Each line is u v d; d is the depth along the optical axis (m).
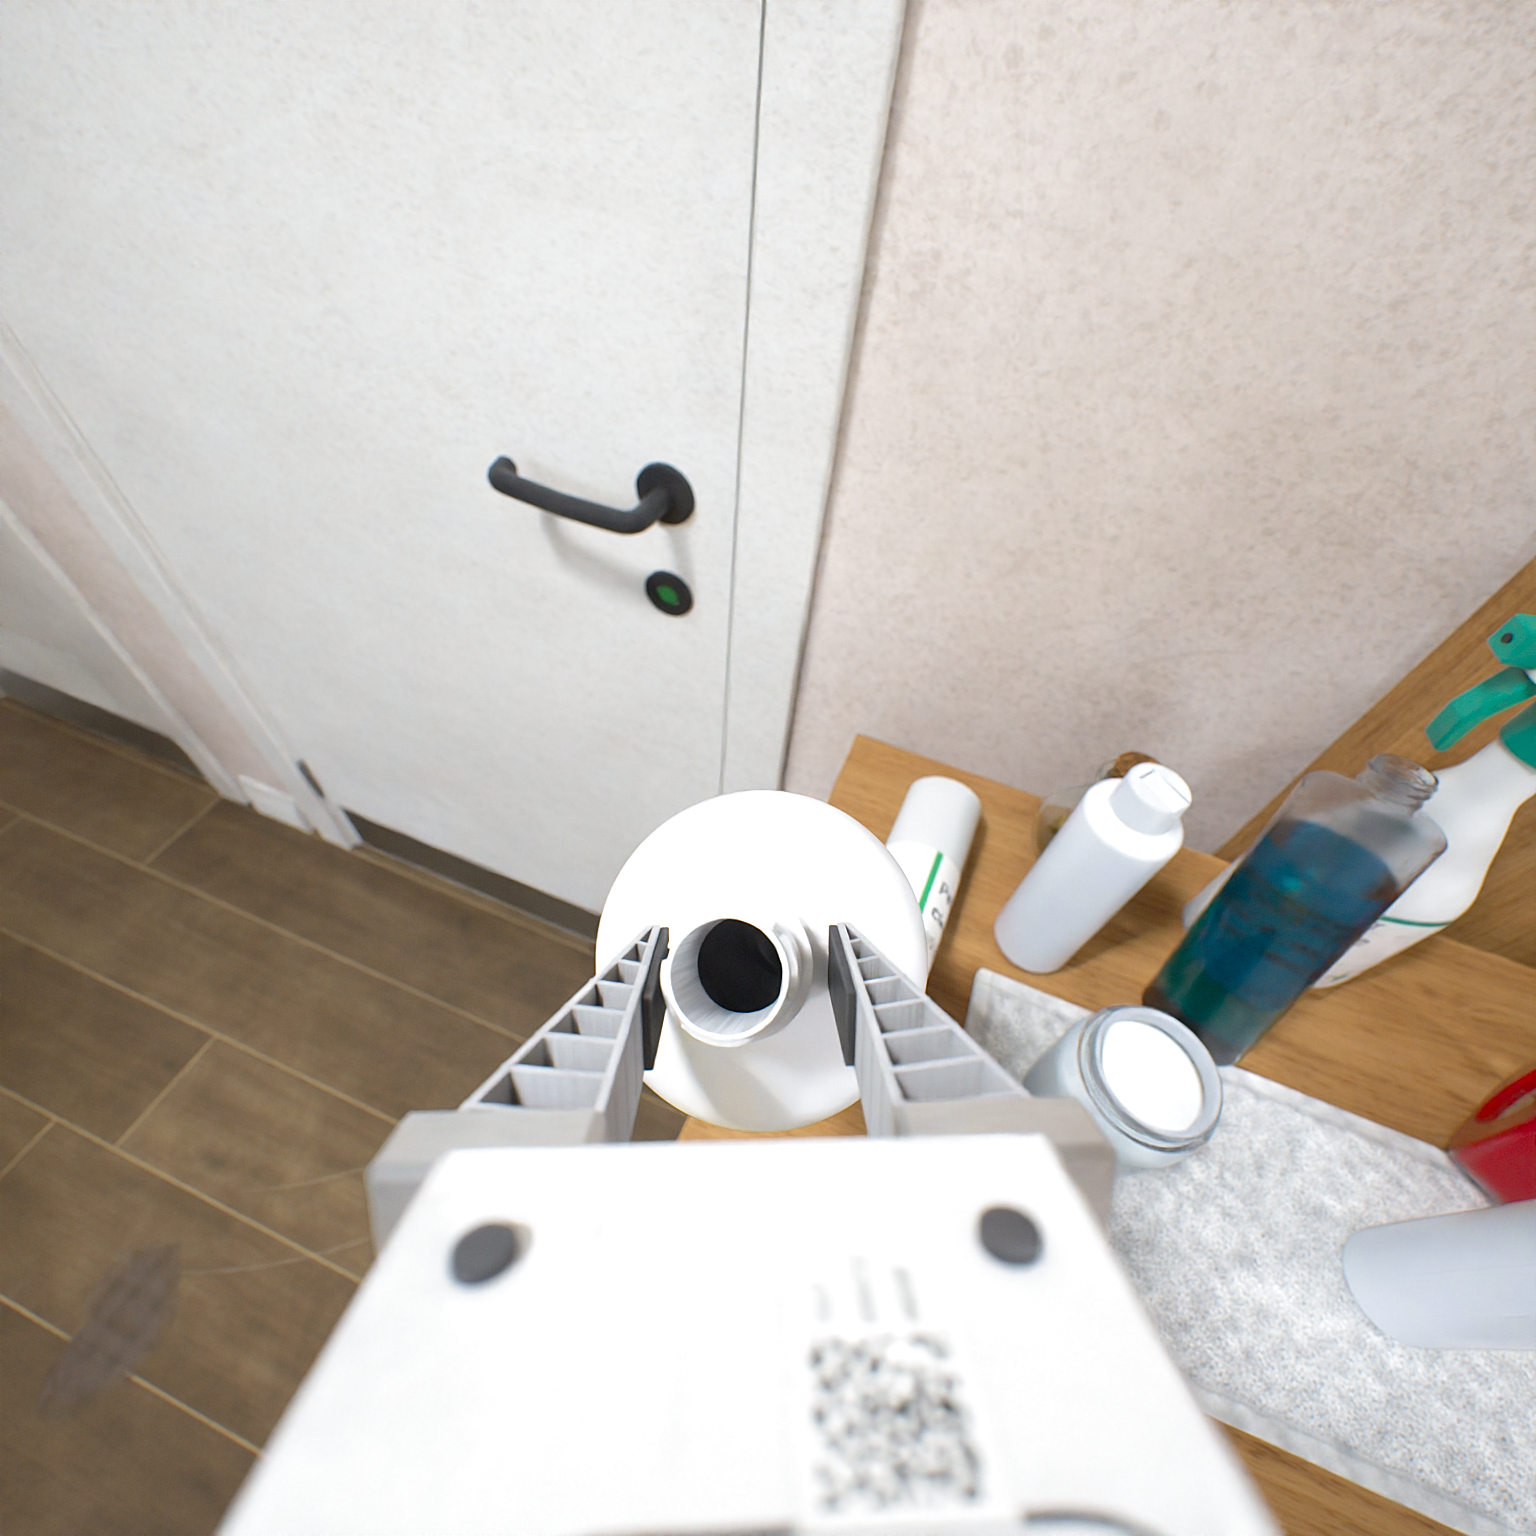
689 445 0.542
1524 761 0.317
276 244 0.547
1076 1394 0.055
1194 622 0.496
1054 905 0.399
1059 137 0.347
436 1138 0.092
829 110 0.358
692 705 0.764
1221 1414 0.326
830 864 0.185
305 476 0.726
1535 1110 0.361
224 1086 1.188
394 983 1.319
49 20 0.487
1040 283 0.391
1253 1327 0.348
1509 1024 0.467
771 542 0.556
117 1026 1.229
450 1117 0.096
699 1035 0.141
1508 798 0.332
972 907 0.483
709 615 0.661
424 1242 0.067
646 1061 0.139
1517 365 0.346
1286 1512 0.311
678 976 0.149
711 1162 0.078
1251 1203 0.382
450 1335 0.059
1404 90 0.299
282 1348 0.994
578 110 0.413
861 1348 0.058
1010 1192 0.074
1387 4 0.285
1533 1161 0.356
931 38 0.338
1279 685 0.506
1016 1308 0.061
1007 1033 0.427
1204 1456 0.051
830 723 0.703
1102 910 0.385
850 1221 0.070
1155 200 0.350
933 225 0.390
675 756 0.844
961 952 0.462
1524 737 0.316
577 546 0.659
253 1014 1.262
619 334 0.500
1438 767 0.436
